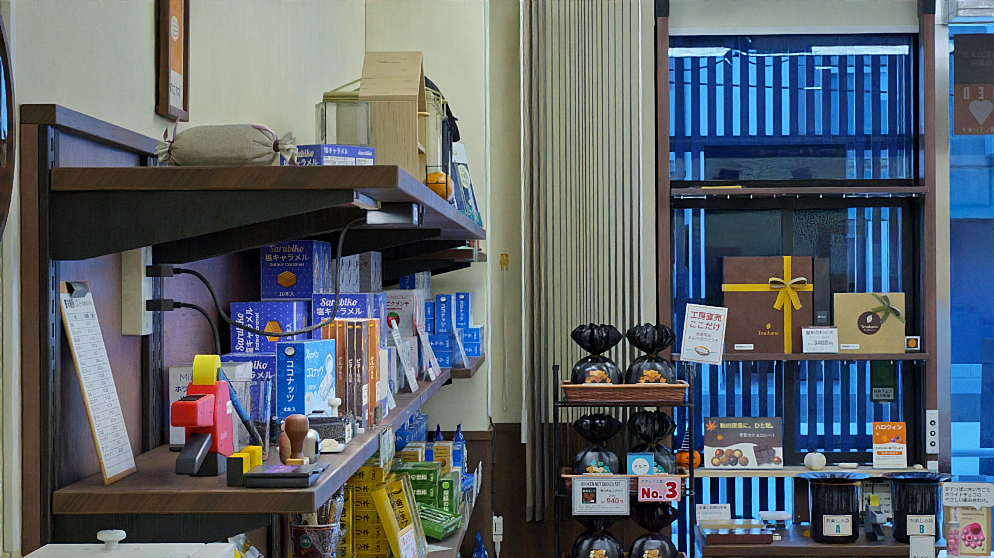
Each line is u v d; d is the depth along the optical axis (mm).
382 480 4272
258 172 2192
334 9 5448
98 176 2197
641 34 6666
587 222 6670
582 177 6448
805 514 6712
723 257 6685
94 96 2563
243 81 3813
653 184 6664
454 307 5399
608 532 6305
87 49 2526
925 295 6657
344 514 4112
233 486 2236
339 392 3107
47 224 2197
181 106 3098
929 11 6655
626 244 6666
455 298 5452
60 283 2278
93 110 2556
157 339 2799
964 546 4554
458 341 5223
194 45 3288
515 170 6677
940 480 6202
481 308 6345
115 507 2196
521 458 6663
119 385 2604
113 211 2214
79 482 2294
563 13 6674
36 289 2197
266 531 3938
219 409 2351
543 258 6447
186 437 2338
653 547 6168
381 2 6356
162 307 2643
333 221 2766
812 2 6762
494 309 6678
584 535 6299
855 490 6221
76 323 2302
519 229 6677
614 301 6667
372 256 4848
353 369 3011
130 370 2672
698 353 6289
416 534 4291
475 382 6345
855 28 6756
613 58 6668
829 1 6760
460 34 6348
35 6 2272
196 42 3307
